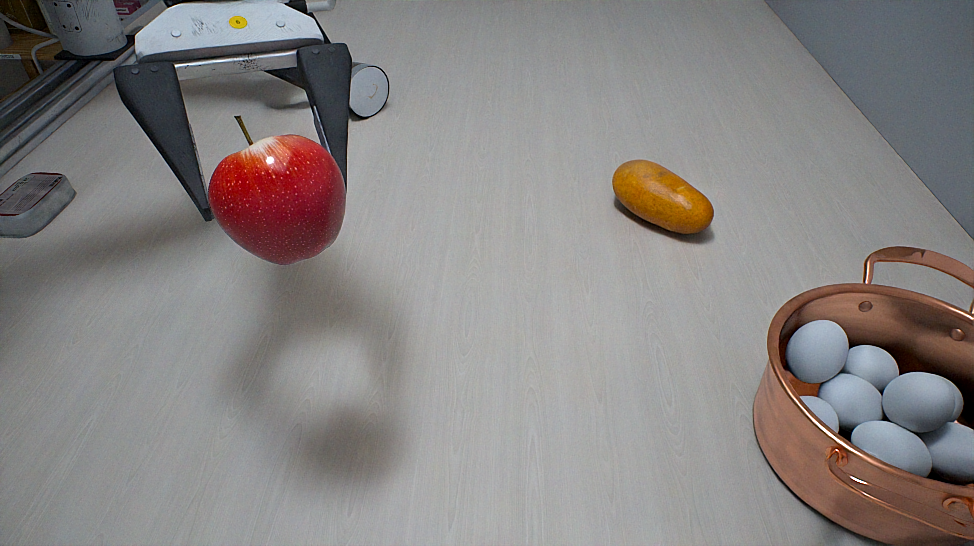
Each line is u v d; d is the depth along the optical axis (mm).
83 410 567
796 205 796
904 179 839
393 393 578
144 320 653
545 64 1135
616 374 592
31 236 763
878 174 849
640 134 938
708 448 531
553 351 615
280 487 508
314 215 358
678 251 729
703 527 479
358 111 963
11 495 505
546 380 588
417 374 595
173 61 421
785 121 964
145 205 810
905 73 876
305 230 359
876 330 566
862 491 385
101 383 590
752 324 640
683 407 563
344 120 423
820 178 843
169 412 565
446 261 720
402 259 723
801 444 468
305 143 365
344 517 488
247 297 678
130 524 486
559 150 905
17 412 566
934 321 536
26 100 979
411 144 922
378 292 681
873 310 555
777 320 514
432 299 672
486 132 947
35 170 877
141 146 925
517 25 1283
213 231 767
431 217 785
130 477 516
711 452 528
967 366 529
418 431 547
